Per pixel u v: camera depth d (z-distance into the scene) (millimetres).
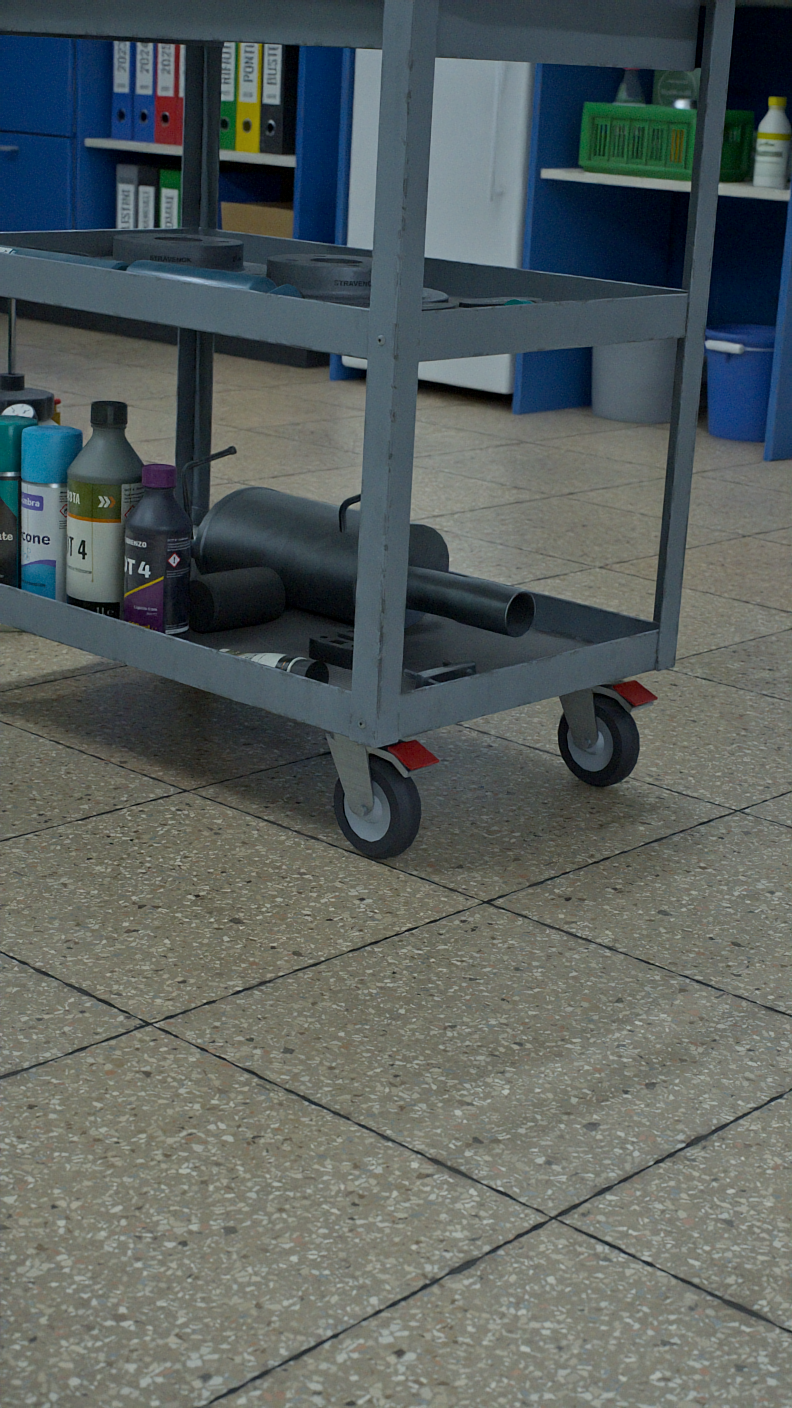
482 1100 1616
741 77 4859
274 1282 1362
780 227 4859
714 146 2156
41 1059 1644
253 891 1994
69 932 1880
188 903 1958
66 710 2504
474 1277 1380
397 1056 1680
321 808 2223
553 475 4103
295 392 4941
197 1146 1526
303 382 5098
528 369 4775
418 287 1891
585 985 1828
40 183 5766
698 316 2202
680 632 2999
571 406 4916
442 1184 1492
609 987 1826
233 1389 1251
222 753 2380
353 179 4987
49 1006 1734
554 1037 1727
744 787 2359
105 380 4969
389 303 1882
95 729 2440
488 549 3449
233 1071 1641
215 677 2124
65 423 4383
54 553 2337
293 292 2040
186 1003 1753
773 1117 1613
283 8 1954
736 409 4575
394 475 1924
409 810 2047
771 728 2578
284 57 5244
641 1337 1324
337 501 3758
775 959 1903
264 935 1896
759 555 3509
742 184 4442
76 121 5655
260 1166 1503
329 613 2386
